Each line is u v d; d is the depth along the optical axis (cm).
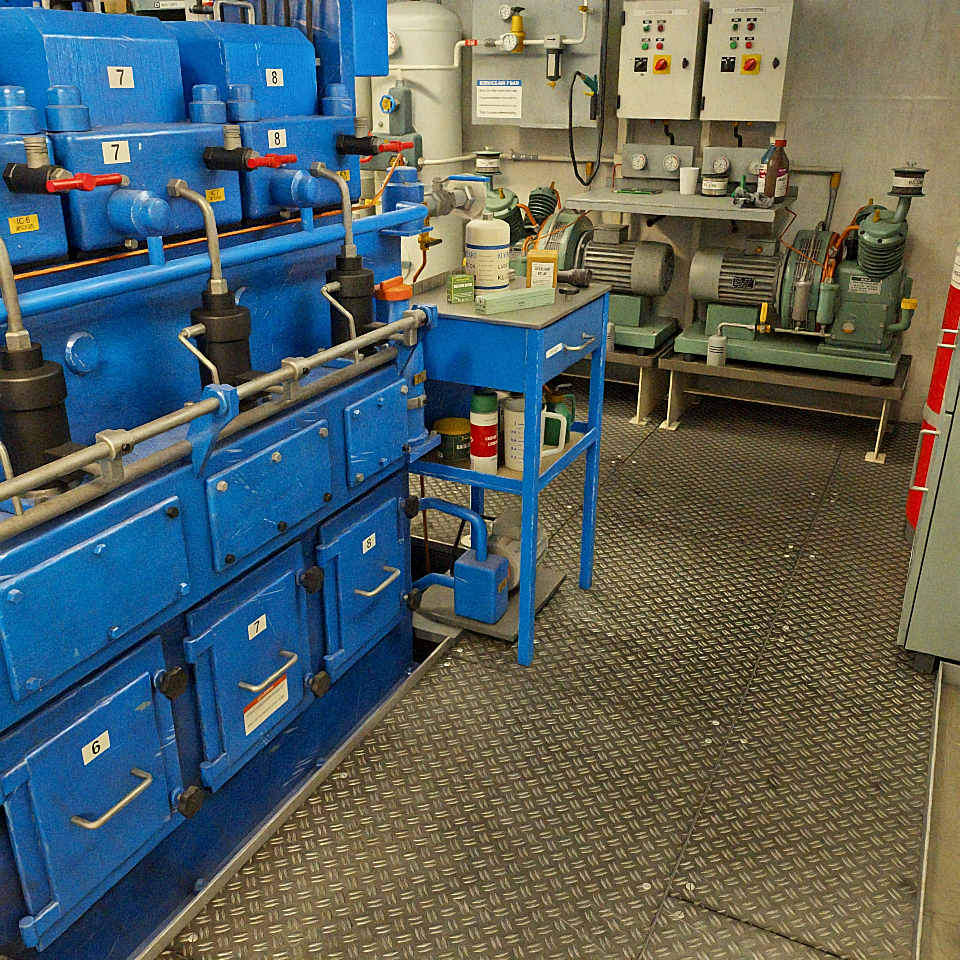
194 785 172.0
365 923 163.1
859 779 197.1
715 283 377.7
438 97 406.1
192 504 146.0
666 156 386.6
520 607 228.9
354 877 172.5
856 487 337.7
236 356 155.9
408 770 199.1
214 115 158.2
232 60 168.6
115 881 155.3
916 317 386.8
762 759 202.8
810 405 388.1
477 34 398.5
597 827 184.2
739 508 320.9
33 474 110.3
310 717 203.7
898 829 184.0
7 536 116.6
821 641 245.3
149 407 160.3
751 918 164.4
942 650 226.8
